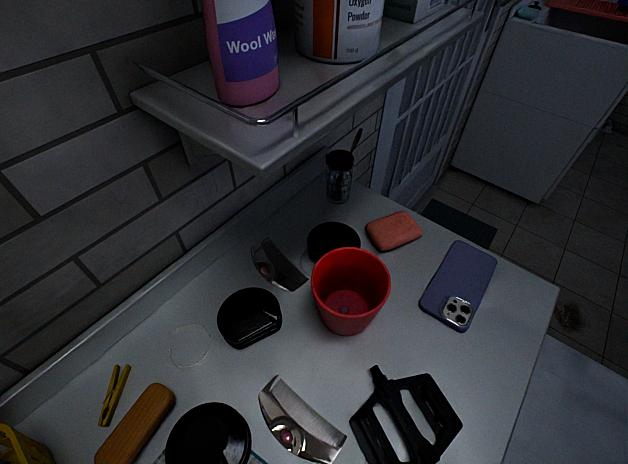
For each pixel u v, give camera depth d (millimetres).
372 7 354
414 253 594
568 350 550
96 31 291
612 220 1842
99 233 389
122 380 433
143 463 385
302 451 393
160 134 390
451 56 1152
